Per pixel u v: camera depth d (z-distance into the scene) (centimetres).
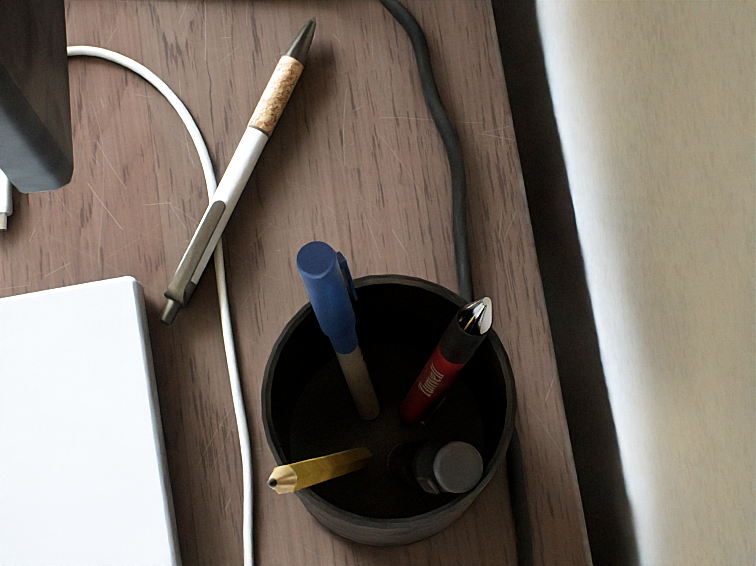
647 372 47.1
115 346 51.8
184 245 54.7
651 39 40.4
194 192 55.2
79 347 51.7
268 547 51.8
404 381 52.9
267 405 43.0
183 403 53.1
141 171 55.5
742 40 32.2
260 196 55.2
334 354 52.6
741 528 38.1
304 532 51.9
